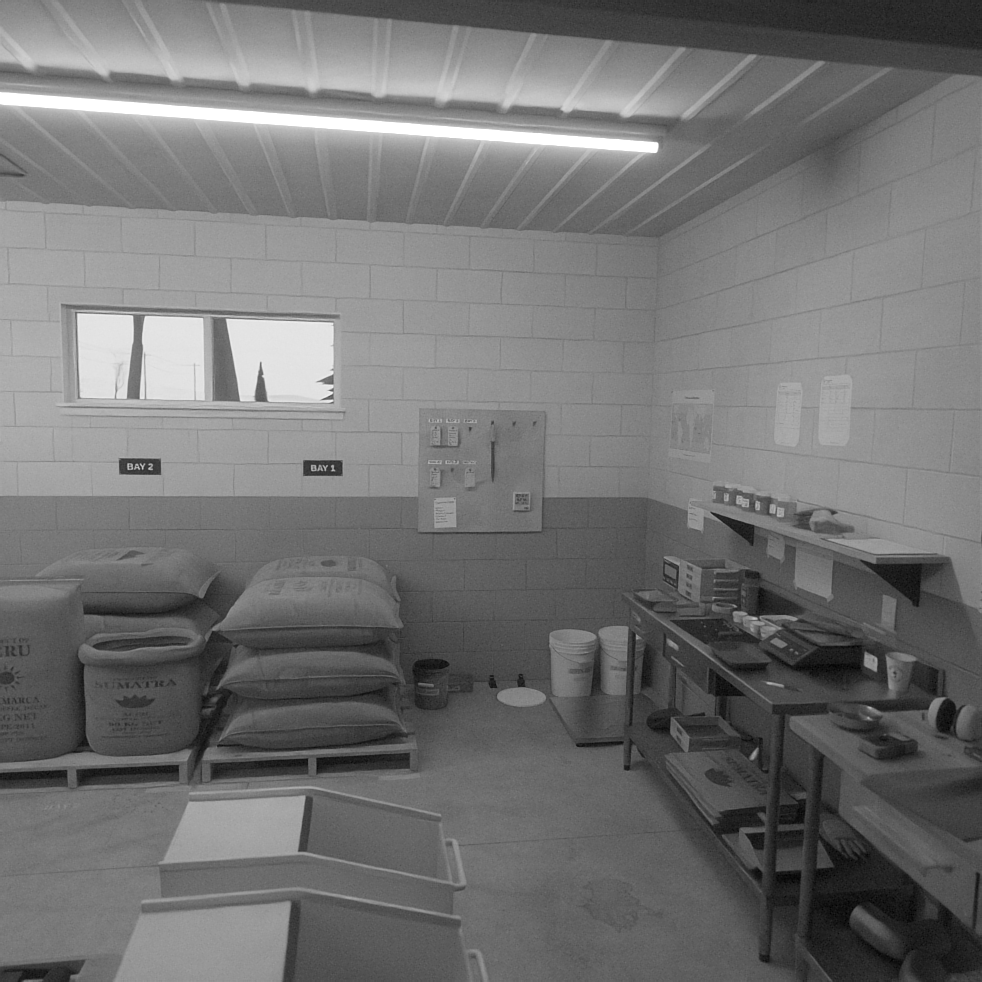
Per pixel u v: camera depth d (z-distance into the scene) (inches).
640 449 208.54
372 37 94.94
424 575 203.11
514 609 207.83
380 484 198.88
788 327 141.40
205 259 186.82
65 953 103.84
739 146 131.53
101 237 182.81
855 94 108.02
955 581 101.48
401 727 157.08
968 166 99.57
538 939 108.52
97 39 97.04
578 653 195.37
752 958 105.67
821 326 131.26
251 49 98.91
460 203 171.67
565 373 203.23
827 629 118.11
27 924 109.35
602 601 211.41
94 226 182.33
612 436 206.97
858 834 116.21
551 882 121.53
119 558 173.80
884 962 92.68
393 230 192.80
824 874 108.98
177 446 190.32
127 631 167.92
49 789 146.08
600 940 108.58
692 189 158.02
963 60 73.34
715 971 103.08
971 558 98.83
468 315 197.81
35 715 145.94
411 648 204.63
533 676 210.63
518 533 205.81
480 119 117.63
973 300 98.67
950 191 102.60
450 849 129.93
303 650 153.00
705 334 175.50
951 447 102.25
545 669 210.95
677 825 138.89
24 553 187.51
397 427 198.02
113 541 190.36
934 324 105.37
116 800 143.36
